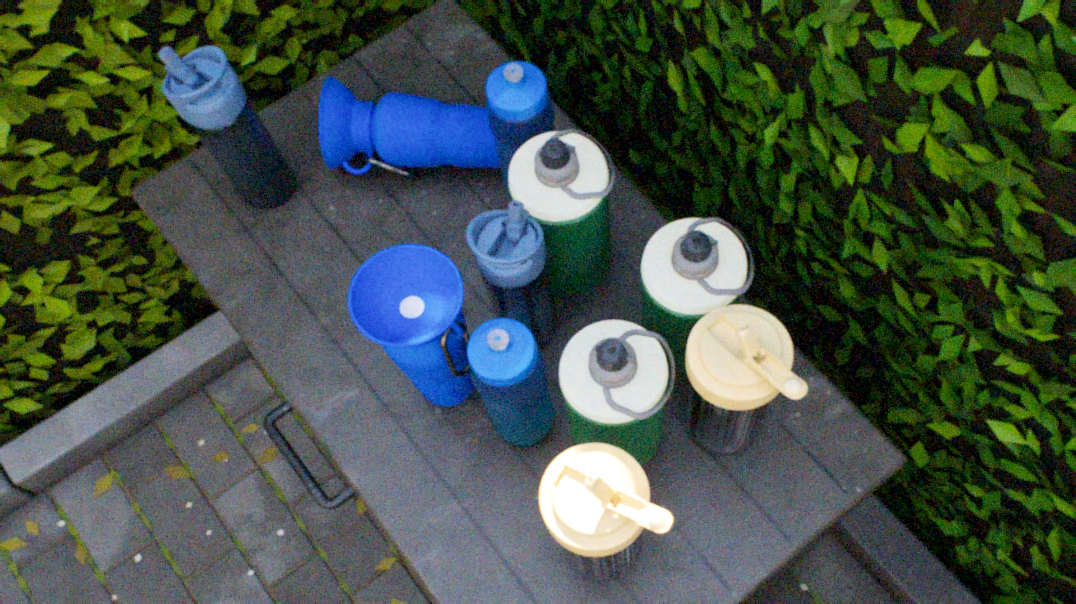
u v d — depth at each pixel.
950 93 0.906
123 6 1.248
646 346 0.920
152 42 1.319
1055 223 0.902
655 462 1.075
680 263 0.929
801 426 1.083
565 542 0.841
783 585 1.567
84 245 1.504
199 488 1.686
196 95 1.024
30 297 1.507
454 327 0.921
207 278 1.196
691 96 1.285
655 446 1.050
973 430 1.258
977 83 0.853
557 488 0.849
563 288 1.141
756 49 1.117
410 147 1.177
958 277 1.072
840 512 1.045
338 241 1.208
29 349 1.574
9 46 1.188
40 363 1.609
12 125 1.286
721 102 1.257
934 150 0.943
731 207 1.423
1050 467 1.168
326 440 1.106
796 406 1.092
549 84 1.671
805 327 1.473
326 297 1.178
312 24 1.462
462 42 1.319
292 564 1.623
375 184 1.238
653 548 1.038
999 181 0.898
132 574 1.632
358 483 1.084
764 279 1.454
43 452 1.659
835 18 0.951
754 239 1.414
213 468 1.696
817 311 1.405
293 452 1.119
